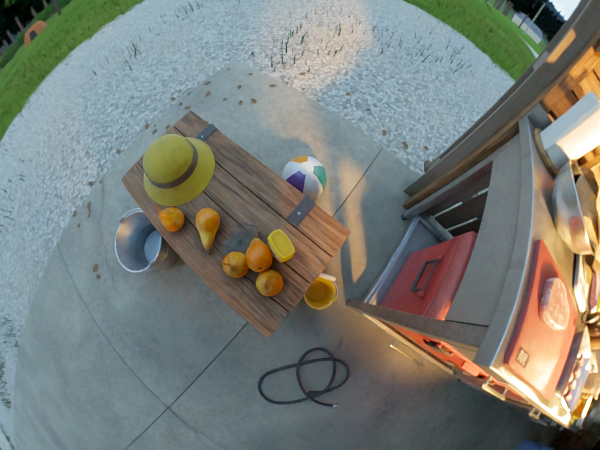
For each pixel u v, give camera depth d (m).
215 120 1.244
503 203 0.346
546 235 0.215
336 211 1.116
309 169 0.923
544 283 0.173
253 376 0.824
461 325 0.277
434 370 0.845
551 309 0.141
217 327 0.890
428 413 0.745
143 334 0.830
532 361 0.134
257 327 0.540
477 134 0.563
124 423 0.590
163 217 0.510
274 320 0.550
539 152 0.282
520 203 0.269
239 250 0.604
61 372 0.596
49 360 0.595
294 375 0.838
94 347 0.743
